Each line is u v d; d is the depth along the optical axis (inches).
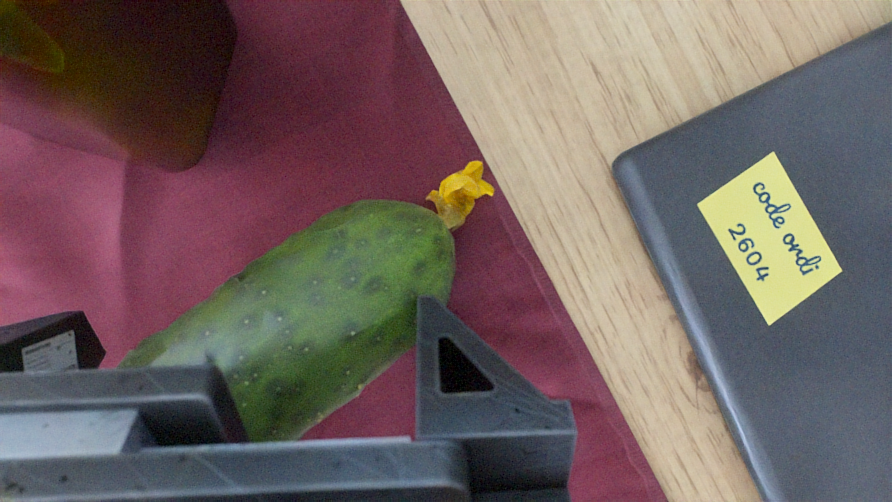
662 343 8.37
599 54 8.26
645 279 8.34
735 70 8.60
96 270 7.13
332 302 5.75
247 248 7.41
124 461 3.31
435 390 4.89
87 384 3.78
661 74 8.41
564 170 8.16
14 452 3.51
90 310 7.12
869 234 8.30
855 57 8.29
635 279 8.32
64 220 7.08
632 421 8.29
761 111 8.05
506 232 7.96
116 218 7.17
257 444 3.74
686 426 8.42
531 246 8.01
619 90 8.30
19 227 7.00
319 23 7.60
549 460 4.74
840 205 8.23
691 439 8.43
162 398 3.66
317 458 3.28
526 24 8.09
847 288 8.24
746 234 7.98
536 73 8.11
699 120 7.97
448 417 4.66
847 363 8.23
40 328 5.34
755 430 8.00
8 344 4.94
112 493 3.16
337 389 5.88
